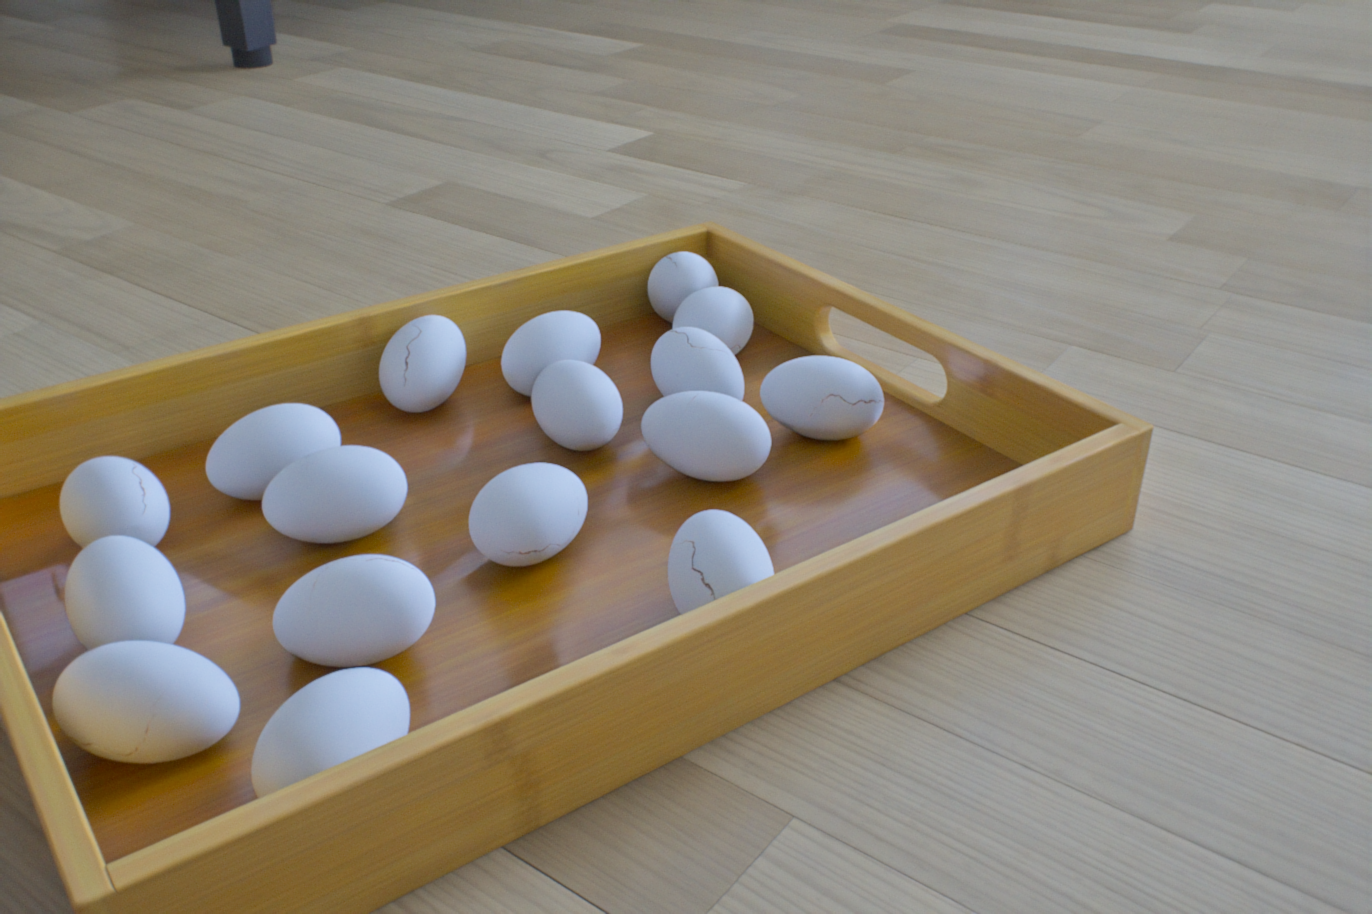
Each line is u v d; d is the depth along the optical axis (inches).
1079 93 49.65
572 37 58.81
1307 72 52.40
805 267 28.35
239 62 53.75
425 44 57.68
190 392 24.68
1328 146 43.40
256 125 46.26
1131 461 21.98
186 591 20.87
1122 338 30.08
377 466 21.65
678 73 52.75
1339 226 36.60
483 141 44.37
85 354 29.58
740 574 18.98
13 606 20.54
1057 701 19.00
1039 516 20.97
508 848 16.58
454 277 33.56
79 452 23.89
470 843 16.21
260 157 42.87
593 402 23.85
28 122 46.75
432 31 60.09
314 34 59.63
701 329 26.99
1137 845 16.57
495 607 20.46
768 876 16.16
